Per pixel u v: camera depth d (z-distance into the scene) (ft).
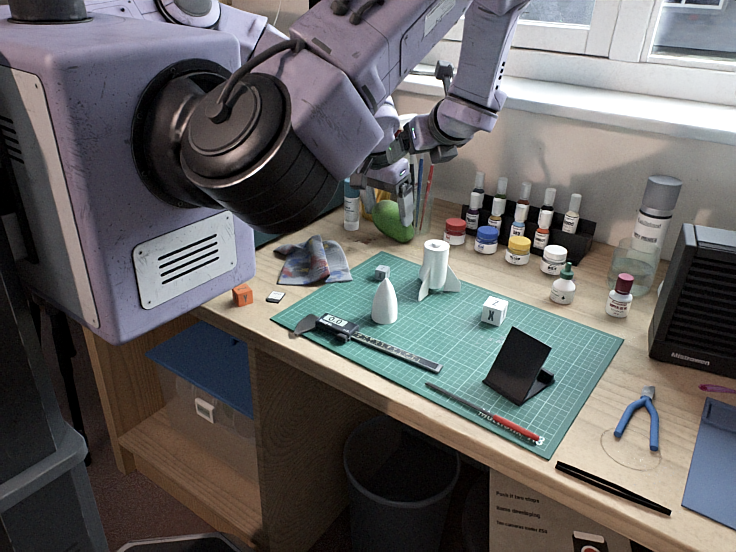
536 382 2.524
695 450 2.221
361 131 1.421
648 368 2.667
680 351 2.637
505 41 2.086
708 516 1.963
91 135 1.365
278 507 3.946
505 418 2.343
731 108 3.548
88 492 1.993
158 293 1.665
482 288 3.243
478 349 2.744
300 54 1.347
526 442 2.231
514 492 3.141
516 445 2.230
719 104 3.638
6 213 1.629
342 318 2.946
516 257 3.479
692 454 2.216
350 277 3.293
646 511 1.984
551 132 3.772
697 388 2.553
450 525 4.768
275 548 4.087
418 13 1.391
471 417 2.343
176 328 5.090
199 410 4.443
